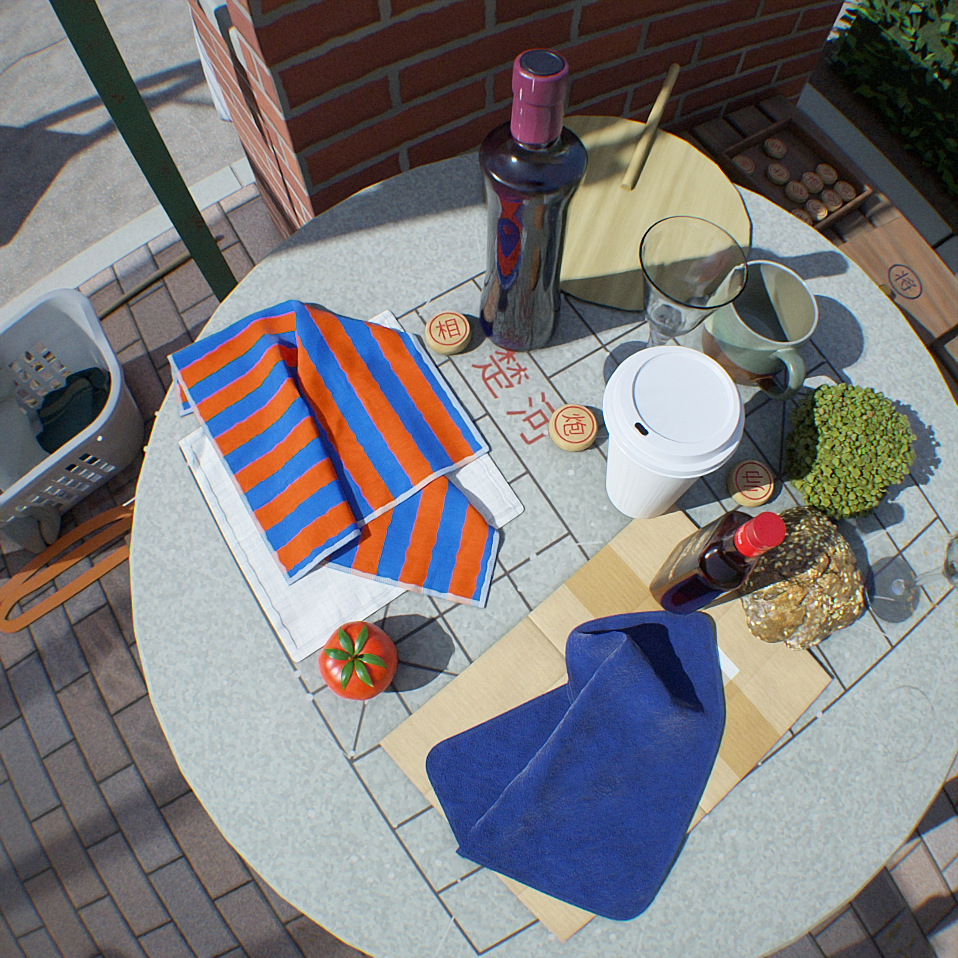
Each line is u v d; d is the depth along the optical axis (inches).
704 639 20.31
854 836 18.67
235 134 62.14
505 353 23.30
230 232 58.38
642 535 21.35
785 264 24.65
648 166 25.65
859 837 18.65
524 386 22.97
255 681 20.12
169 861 43.16
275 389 22.40
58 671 46.98
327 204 31.11
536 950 17.83
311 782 19.28
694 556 16.76
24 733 45.42
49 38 69.66
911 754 19.39
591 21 28.84
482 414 22.66
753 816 18.98
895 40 51.22
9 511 43.46
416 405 22.56
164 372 54.26
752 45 36.76
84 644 47.67
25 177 61.57
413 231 24.79
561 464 22.19
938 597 20.91
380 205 25.16
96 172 61.23
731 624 20.55
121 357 54.72
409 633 20.61
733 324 20.48
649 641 20.22
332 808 19.06
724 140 40.93
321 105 25.48
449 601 20.91
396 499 21.61
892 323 24.02
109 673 47.10
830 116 59.16
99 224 59.09
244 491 21.73
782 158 40.41
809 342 23.65
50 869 42.32
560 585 21.08
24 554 49.61
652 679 19.09
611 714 19.35
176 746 19.46
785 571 19.54
